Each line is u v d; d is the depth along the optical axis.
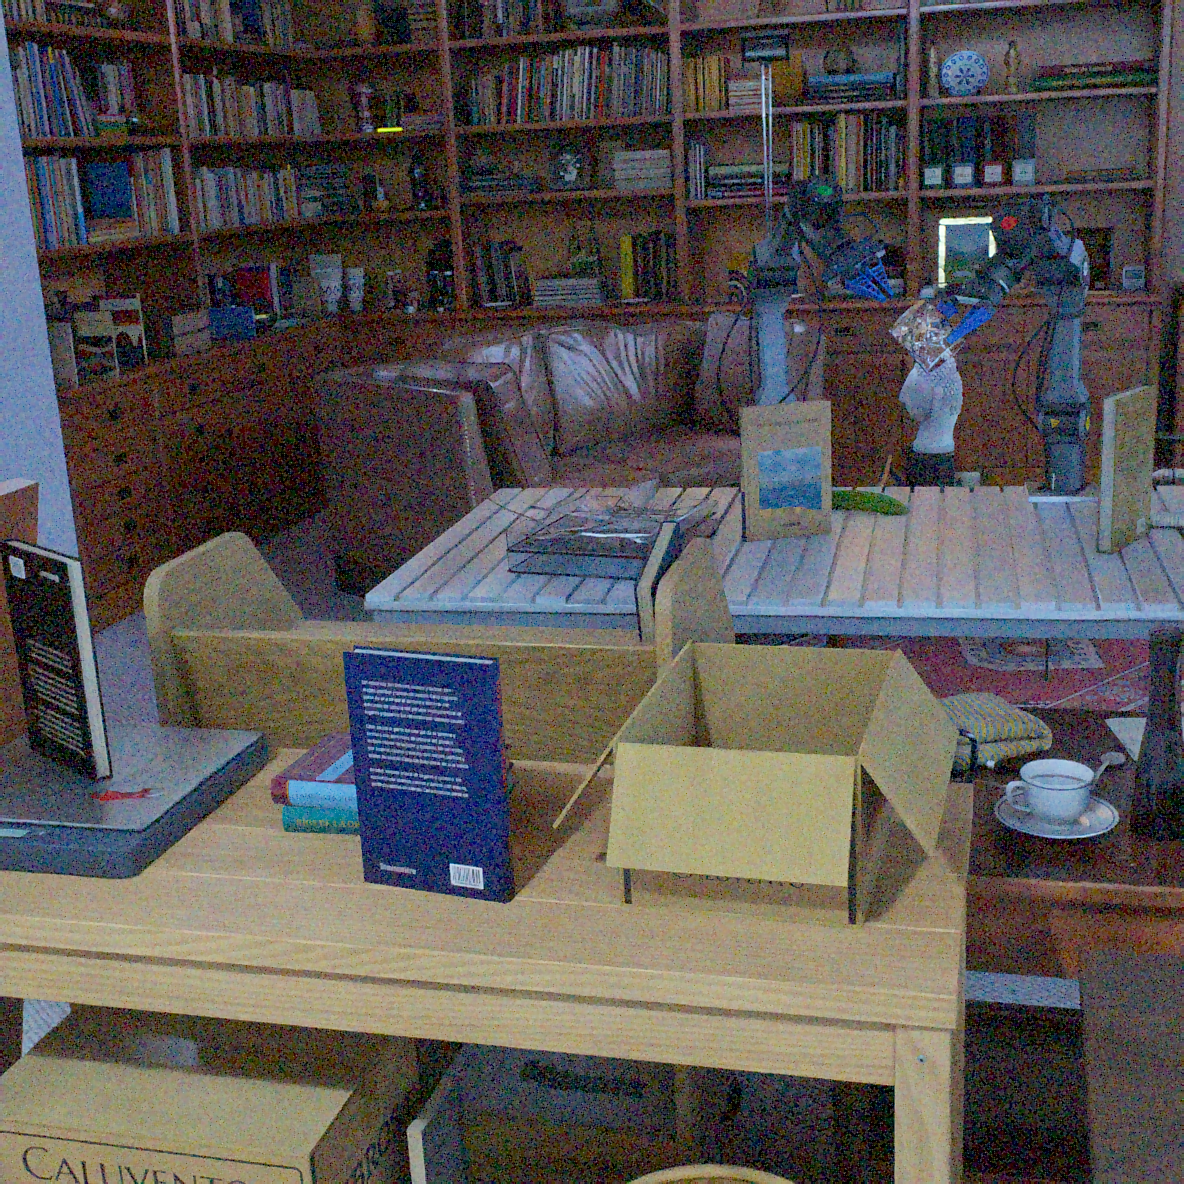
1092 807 1.863
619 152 6.592
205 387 5.652
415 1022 1.438
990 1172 1.933
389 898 1.495
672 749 1.394
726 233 6.711
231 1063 1.748
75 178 4.994
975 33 6.253
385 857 1.513
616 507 2.733
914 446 4.739
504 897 1.470
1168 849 1.784
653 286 6.677
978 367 6.165
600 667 1.833
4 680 1.852
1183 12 6.054
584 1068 2.236
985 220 6.413
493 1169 2.031
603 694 1.851
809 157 6.200
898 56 6.011
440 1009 1.427
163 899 1.518
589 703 1.863
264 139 6.182
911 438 6.303
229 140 5.909
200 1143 1.612
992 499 2.892
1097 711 2.215
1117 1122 1.367
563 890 1.493
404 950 1.397
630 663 1.820
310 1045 1.777
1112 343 6.014
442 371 4.822
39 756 1.797
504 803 1.451
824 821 1.342
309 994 1.459
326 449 5.189
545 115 6.413
